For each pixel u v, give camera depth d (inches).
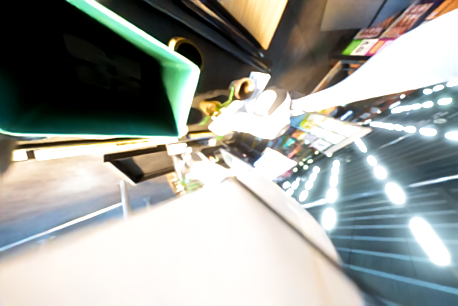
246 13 13.51
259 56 17.41
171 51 5.32
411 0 35.90
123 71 10.72
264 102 10.06
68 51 8.32
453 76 5.23
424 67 5.15
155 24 9.72
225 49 13.89
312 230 2.23
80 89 9.23
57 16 6.21
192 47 11.76
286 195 3.40
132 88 12.09
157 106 12.22
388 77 6.08
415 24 68.17
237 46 15.08
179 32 10.93
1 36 4.75
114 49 9.06
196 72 6.78
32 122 5.34
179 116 9.57
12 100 4.87
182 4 9.41
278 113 10.10
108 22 4.71
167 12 9.13
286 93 9.38
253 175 3.41
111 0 7.82
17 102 5.08
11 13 5.15
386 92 7.01
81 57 8.83
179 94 8.80
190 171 3.01
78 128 6.19
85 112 7.60
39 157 11.14
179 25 10.57
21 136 7.77
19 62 5.43
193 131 23.21
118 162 23.09
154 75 10.67
